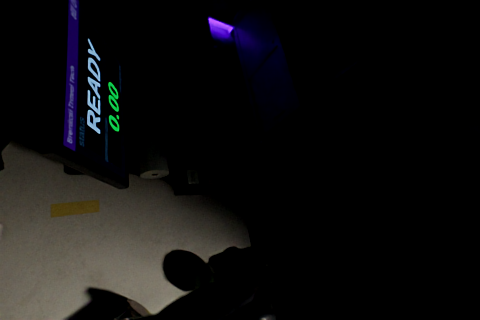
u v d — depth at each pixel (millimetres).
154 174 514
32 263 388
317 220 1371
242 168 1745
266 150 1740
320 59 1398
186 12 765
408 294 980
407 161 969
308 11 1542
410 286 974
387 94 1037
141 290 447
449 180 874
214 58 770
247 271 168
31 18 528
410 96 964
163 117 602
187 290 487
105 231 453
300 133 1463
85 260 422
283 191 1585
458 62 846
